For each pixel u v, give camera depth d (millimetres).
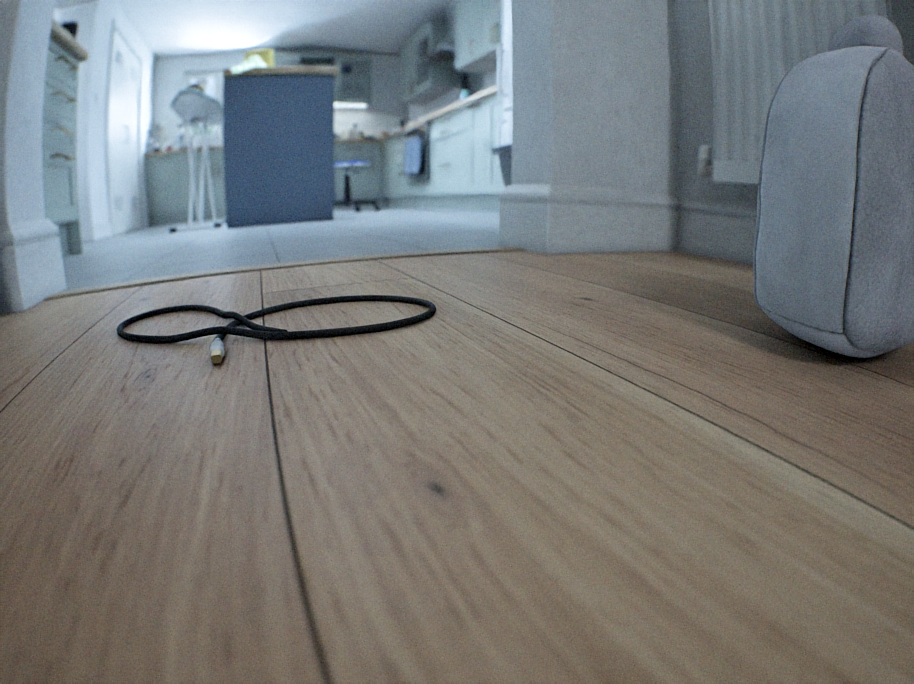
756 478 154
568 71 760
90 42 2187
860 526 114
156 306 452
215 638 89
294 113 2196
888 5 364
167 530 126
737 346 314
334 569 119
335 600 108
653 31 818
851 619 80
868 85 187
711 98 828
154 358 287
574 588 113
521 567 122
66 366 265
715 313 414
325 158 2350
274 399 231
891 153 190
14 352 290
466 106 3223
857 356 268
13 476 132
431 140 3924
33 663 60
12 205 434
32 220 498
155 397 225
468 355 300
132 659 75
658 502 147
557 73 752
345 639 95
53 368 259
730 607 97
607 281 570
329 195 2423
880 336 231
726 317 399
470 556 127
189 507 139
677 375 262
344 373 268
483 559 125
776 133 264
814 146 230
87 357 285
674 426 201
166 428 193
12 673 53
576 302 451
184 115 2351
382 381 257
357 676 85
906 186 194
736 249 842
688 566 116
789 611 90
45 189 1086
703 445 182
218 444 183
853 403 208
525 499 154
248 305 445
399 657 91
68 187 1300
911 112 182
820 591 93
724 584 106
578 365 281
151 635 84
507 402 231
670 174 948
